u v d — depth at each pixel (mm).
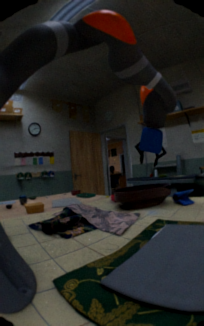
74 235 402
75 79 2484
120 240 361
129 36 266
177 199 674
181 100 2049
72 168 3054
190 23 645
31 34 137
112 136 4169
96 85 2838
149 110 527
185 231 284
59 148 3012
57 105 2936
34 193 2555
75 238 390
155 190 636
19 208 852
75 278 183
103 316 95
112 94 3244
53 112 2924
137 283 149
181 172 2118
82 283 171
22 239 353
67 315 100
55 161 2931
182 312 68
